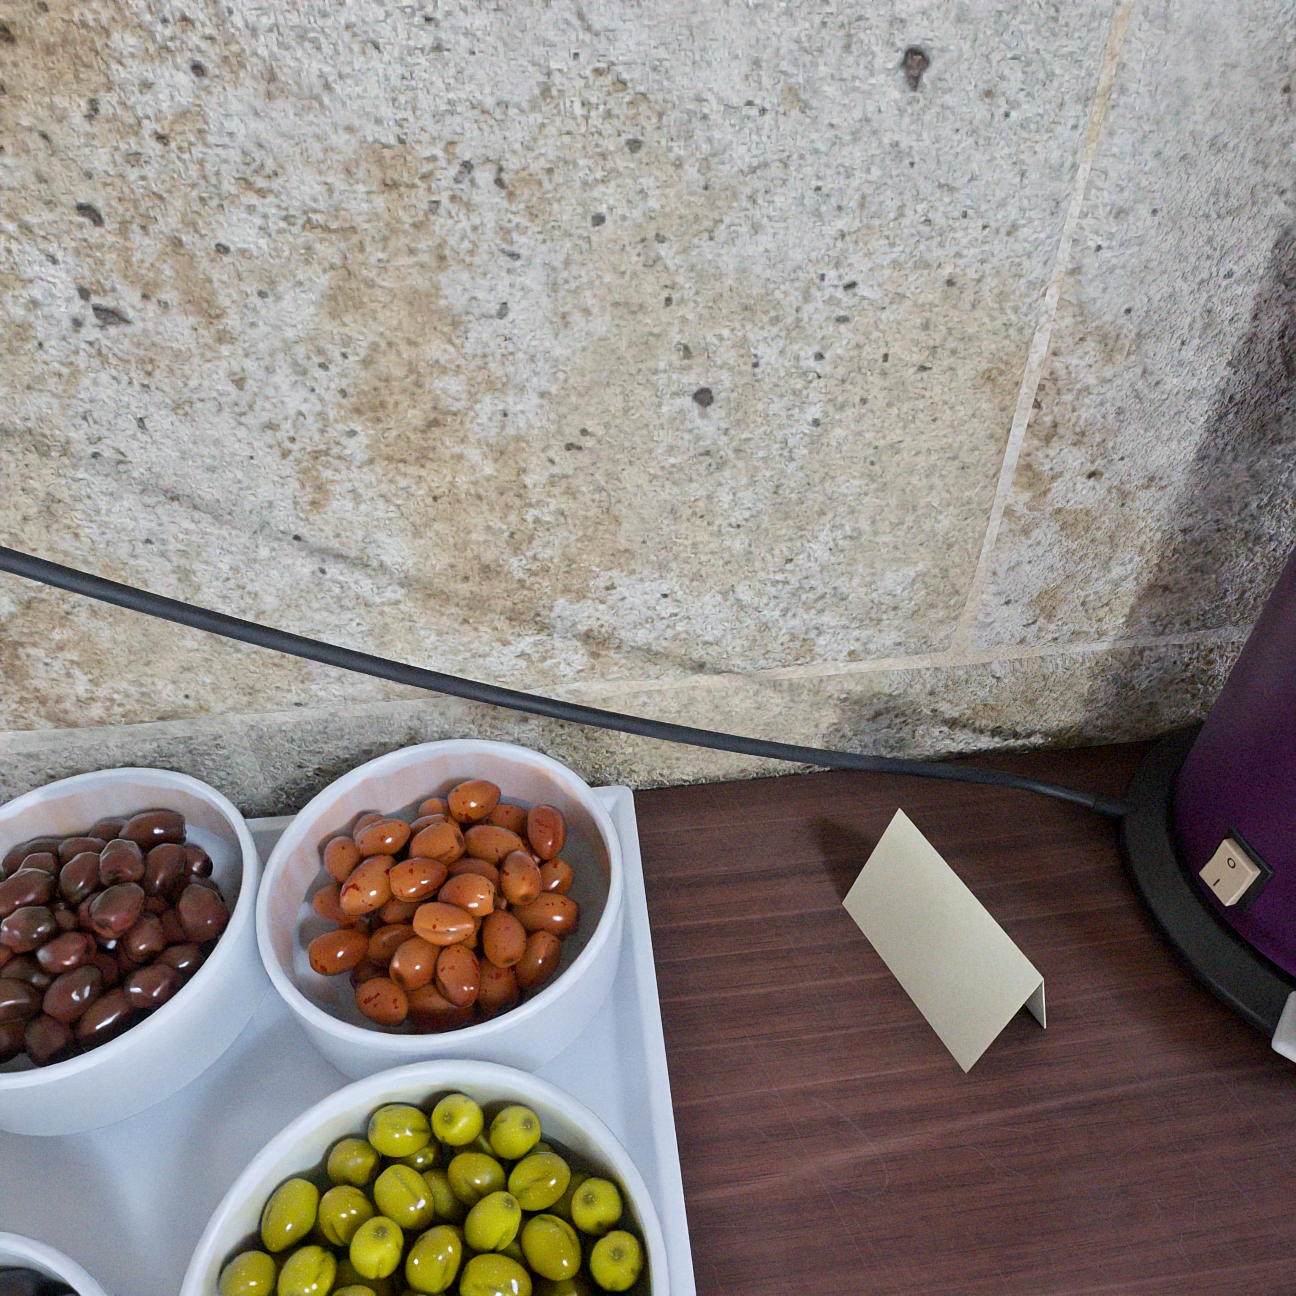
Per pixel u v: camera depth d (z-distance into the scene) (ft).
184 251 0.960
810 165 0.978
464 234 0.984
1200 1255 1.053
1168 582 1.421
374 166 0.931
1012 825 1.502
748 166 0.972
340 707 1.411
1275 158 1.018
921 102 0.948
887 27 0.899
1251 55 0.946
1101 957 1.332
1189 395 1.209
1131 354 1.161
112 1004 1.091
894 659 1.477
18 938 1.095
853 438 1.199
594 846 1.312
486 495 1.192
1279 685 1.142
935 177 0.999
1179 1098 1.185
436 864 1.174
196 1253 0.871
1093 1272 1.044
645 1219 0.895
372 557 1.230
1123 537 1.354
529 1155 0.980
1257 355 1.181
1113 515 1.326
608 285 1.038
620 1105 1.172
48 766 1.414
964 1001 1.214
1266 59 0.950
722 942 1.357
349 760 1.466
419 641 1.330
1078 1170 1.125
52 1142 1.139
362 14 0.845
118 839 1.191
